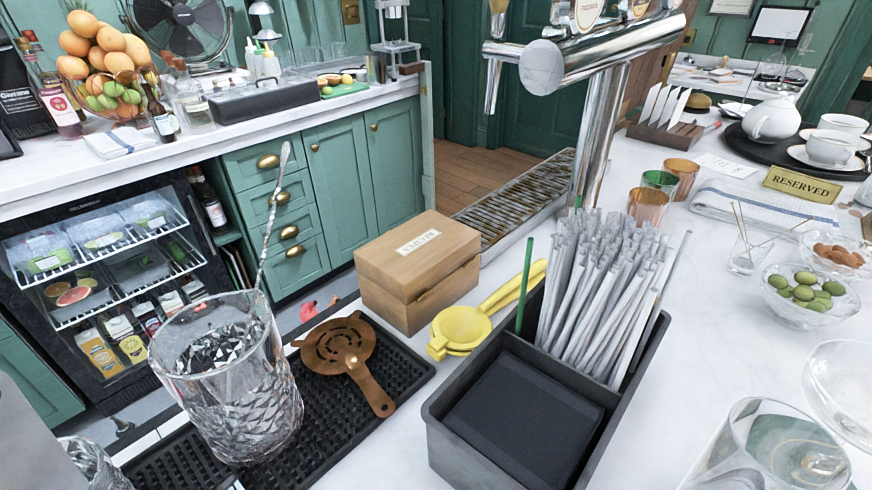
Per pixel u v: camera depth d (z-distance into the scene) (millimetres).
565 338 400
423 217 595
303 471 396
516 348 422
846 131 955
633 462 402
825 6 1908
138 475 390
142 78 1243
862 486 382
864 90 3655
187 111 1358
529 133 3439
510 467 329
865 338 525
